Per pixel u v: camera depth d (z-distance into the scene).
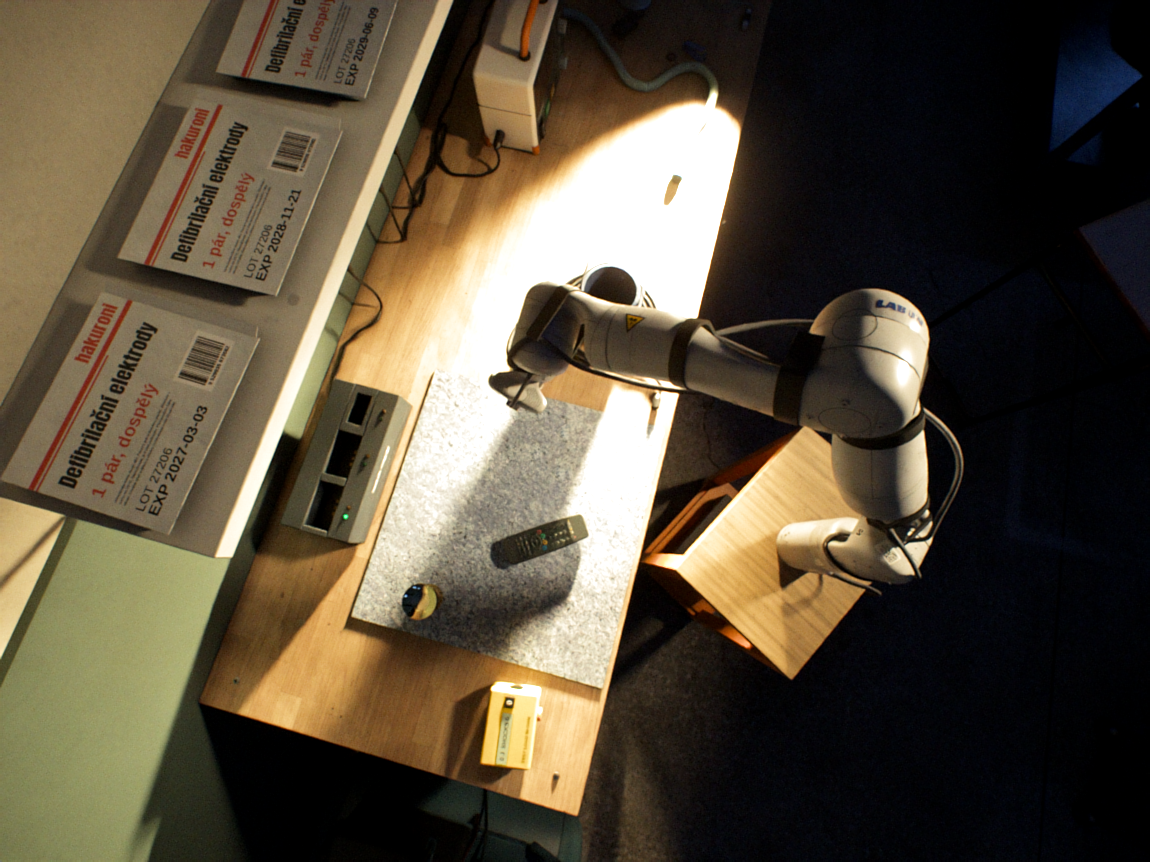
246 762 1.078
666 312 0.476
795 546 0.908
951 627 1.739
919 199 2.074
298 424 0.948
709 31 1.160
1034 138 2.134
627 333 0.476
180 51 0.558
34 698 0.586
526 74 0.930
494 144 1.045
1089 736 1.672
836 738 1.668
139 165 0.532
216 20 0.570
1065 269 2.013
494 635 0.892
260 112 0.529
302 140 0.523
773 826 1.616
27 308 0.481
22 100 0.438
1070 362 1.934
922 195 2.078
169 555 0.727
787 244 2.031
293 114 0.527
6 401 0.480
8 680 0.552
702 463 1.851
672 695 1.693
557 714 0.870
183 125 0.526
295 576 0.914
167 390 0.468
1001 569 1.779
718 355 0.432
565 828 1.319
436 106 1.117
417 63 0.566
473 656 0.888
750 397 0.433
